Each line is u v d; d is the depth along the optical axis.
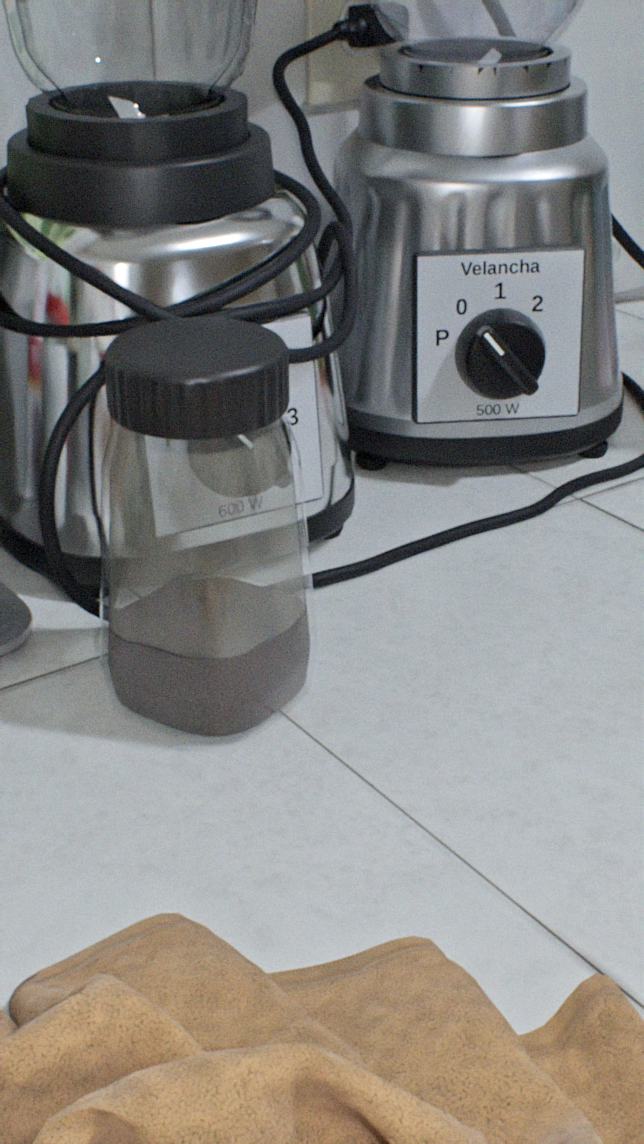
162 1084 0.309
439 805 0.502
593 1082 0.385
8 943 0.444
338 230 0.671
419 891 0.463
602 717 0.548
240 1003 0.400
